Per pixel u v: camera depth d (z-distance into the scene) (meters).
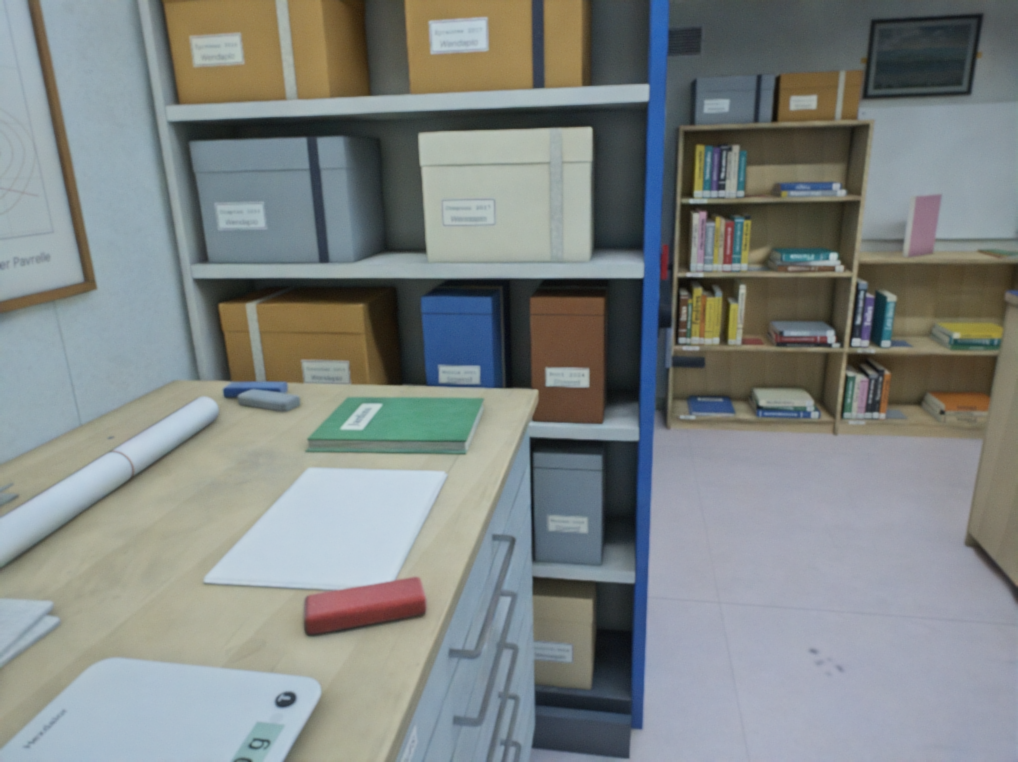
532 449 1.797
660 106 1.277
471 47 1.319
